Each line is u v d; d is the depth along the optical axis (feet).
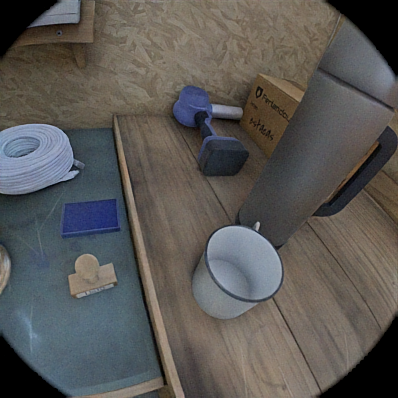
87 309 0.792
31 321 0.703
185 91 1.500
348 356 0.714
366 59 0.436
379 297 0.944
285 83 1.649
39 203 1.083
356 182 0.798
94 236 1.026
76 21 0.718
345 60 0.480
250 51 1.656
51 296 0.789
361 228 1.308
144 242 0.919
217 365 0.645
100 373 0.649
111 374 0.656
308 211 0.799
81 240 0.995
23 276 0.810
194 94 1.500
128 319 0.803
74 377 0.615
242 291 0.846
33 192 1.123
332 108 0.549
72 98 1.466
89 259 0.725
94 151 1.485
